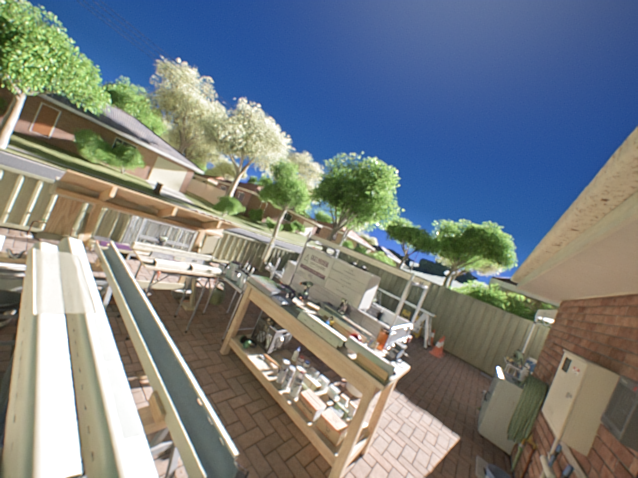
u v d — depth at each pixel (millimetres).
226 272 3255
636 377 1432
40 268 1424
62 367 894
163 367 1157
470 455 2722
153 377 1033
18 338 1001
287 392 2175
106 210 4274
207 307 3637
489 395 3402
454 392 4302
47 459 623
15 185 3430
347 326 2328
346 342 1929
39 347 924
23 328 1062
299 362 2663
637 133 747
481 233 24562
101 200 2644
